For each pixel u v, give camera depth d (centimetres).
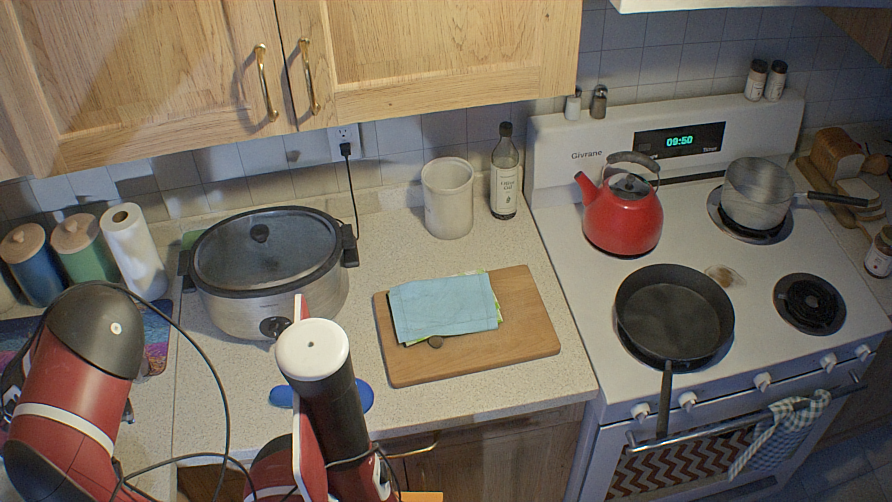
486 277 156.5
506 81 123.8
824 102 183.0
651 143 170.1
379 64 117.1
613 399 138.2
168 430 136.0
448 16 113.0
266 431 135.8
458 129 168.5
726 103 169.4
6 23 96.0
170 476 128.7
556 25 117.5
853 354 151.2
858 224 166.6
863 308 150.3
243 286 139.2
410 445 149.6
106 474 56.8
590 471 159.4
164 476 128.4
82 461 55.0
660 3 101.8
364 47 114.2
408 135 167.0
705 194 180.4
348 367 77.1
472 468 162.5
